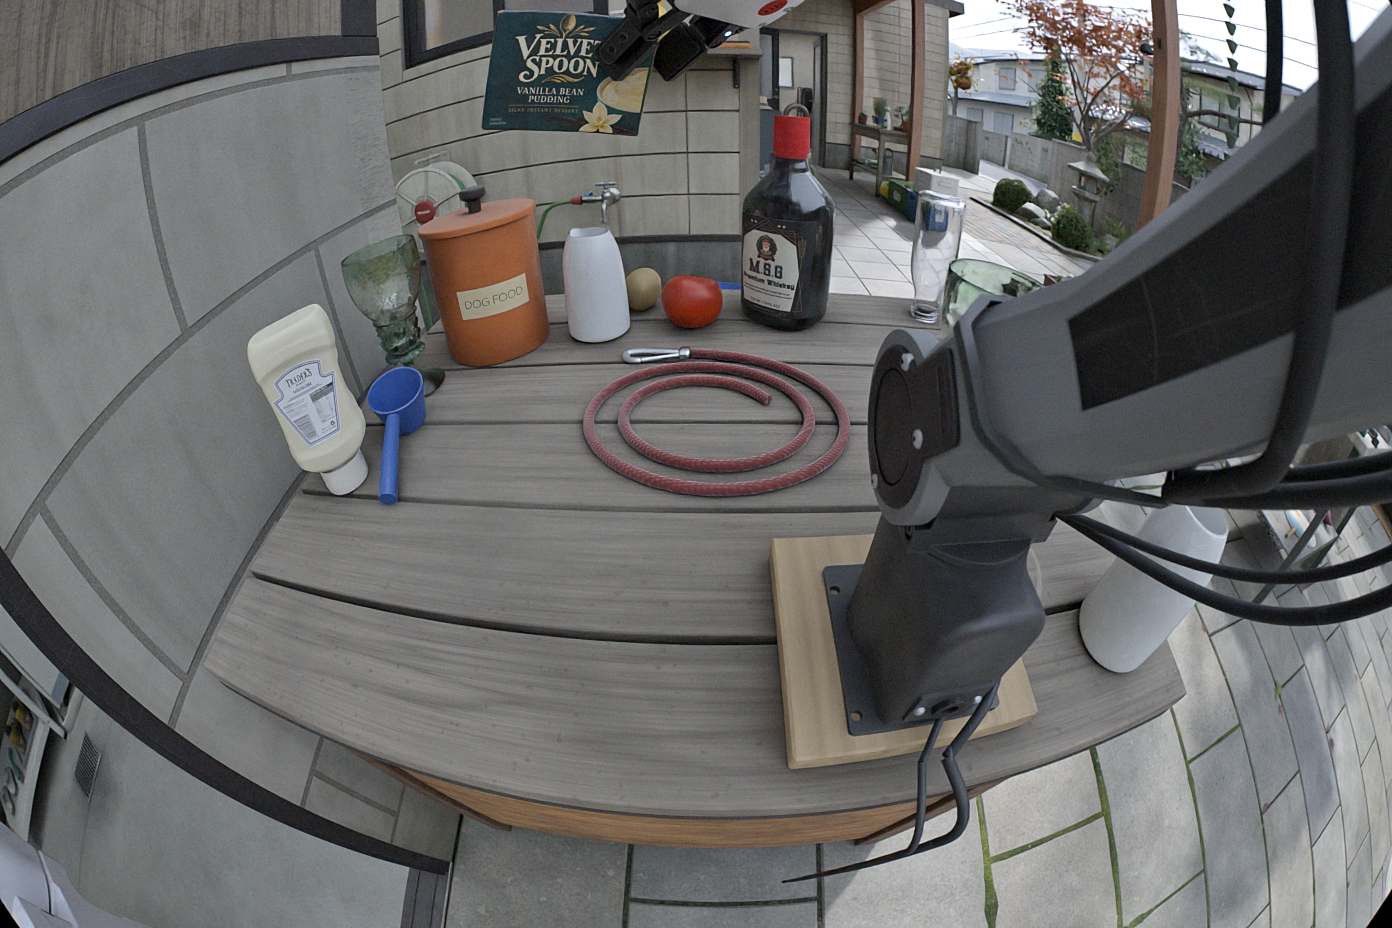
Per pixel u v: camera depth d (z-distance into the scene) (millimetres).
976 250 3101
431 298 1835
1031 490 130
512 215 408
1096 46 2241
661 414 407
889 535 178
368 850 373
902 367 138
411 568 284
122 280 151
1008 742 184
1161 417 54
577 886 544
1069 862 444
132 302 167
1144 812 450
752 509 327
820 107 5642
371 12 339
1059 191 5625
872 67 5038
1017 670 198
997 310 99
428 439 390
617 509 331
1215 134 5217
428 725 203
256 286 315
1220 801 353
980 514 144
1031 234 3927
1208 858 262
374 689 214
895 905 485
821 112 5688
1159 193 1186
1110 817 479
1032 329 87
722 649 245
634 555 296
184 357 236
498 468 359
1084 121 3383
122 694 127
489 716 212
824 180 5102
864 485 337
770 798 182
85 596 115
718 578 281
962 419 105
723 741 206
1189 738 524
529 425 400
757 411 407
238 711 257
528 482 347
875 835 516
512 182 1548
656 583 280
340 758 386
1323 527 566
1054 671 209
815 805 177
